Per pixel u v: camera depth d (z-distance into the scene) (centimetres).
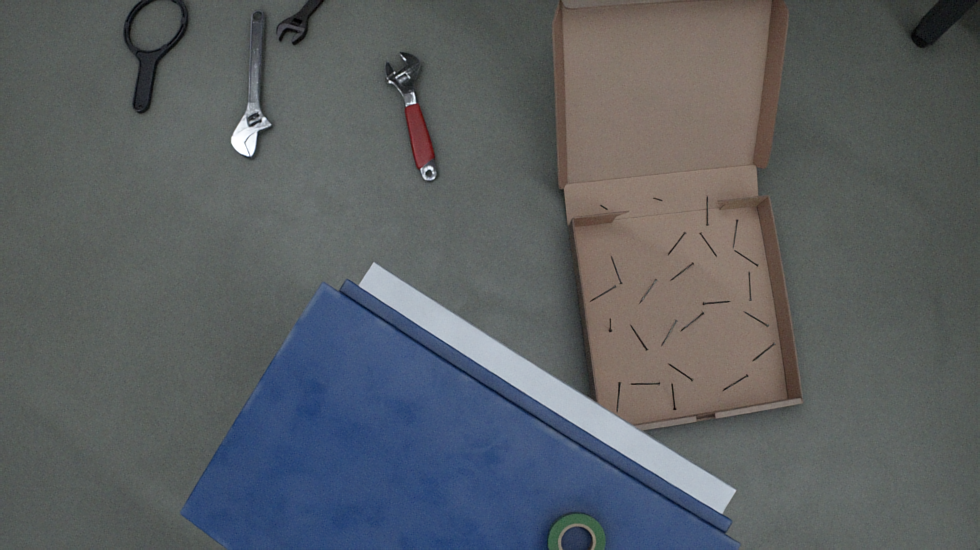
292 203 142.3
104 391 136.5
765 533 131.8
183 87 146.5
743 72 126.7
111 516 132.6
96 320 138.8
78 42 148.8
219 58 147.4
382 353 89.8
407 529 86.5
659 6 117.6
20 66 148.2
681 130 133.7
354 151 143.9
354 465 87.7
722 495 89.1
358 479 87.4
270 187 142.8
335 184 142.8
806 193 142.2
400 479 87.4
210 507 86.8
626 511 86.7
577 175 138.3
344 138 144.3
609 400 135.8
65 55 148.3
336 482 87.4
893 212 141.6
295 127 144.8
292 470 87.6
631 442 90.3
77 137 145.1
